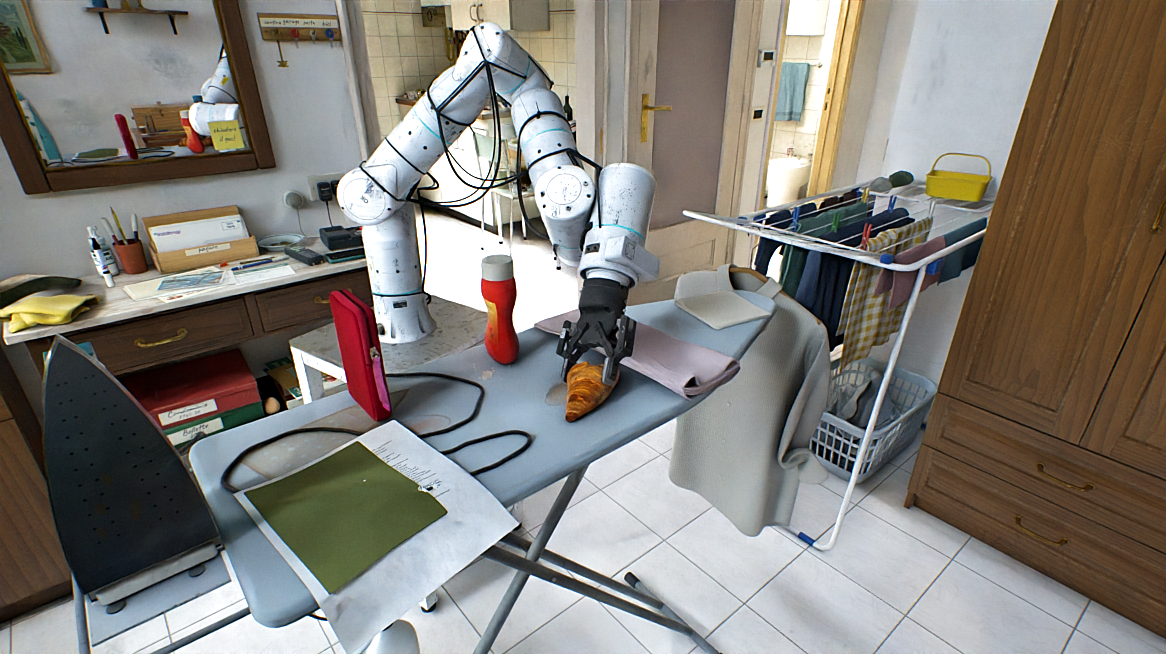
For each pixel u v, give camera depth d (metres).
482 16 4.326
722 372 0.998
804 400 1.456
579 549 1.843
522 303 3.519
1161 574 1.519
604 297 0.927
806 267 1.634
